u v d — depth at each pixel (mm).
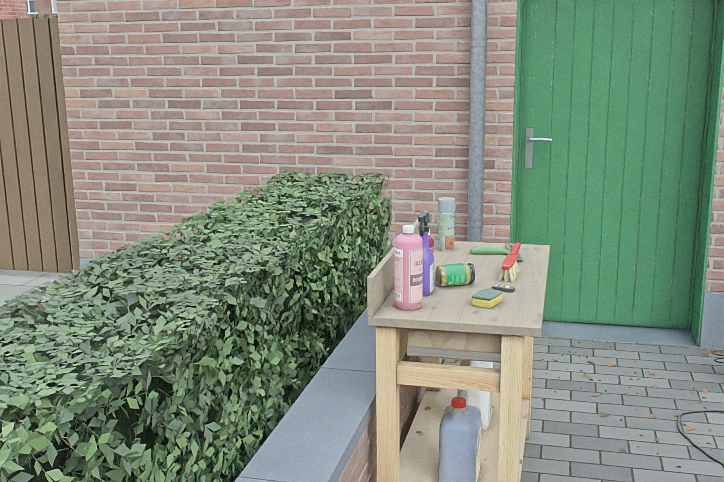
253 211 3358
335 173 4259
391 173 4630
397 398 2582
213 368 2131
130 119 4929
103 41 4853
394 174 4628
